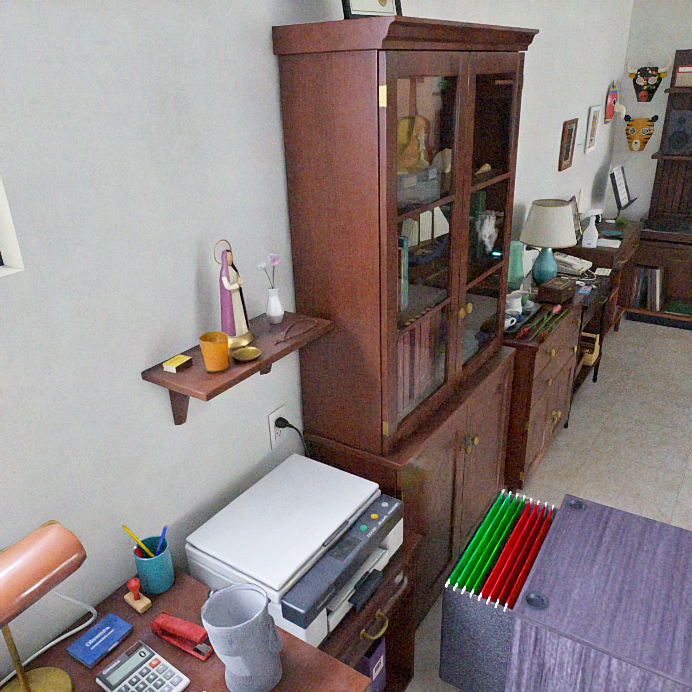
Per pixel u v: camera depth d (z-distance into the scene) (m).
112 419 1.298
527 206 3.282
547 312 2.688
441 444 1.929
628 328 4.542
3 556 0.973
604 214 4.891
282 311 1.557
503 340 2.455
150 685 1.139
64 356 1.174
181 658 1.205
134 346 1.307
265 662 1.106
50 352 1.149
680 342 4.286
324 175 1.515
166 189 1.294
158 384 1.309
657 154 4.288
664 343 4.280
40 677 1.155
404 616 1.826
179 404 1.407
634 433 3.258
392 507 1.582
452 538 2.219
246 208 1.505
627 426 3.322
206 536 1.461
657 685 1.433
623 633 1.506
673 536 1.807
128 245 1.244
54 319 1.142
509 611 1.632
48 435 1.180
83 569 1.314
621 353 4.157
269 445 1.783
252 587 1.125
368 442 1.755
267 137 1.516
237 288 1.404
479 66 1.718
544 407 2.726
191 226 1.371
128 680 1.150
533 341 2.434
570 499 1.972
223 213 1.445
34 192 1.063
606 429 3.302
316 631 1.345
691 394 3.616
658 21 4.250
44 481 1.193
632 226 4.076
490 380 2.207
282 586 1.337
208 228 1.415
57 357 1.163
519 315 2.544
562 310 2.729
